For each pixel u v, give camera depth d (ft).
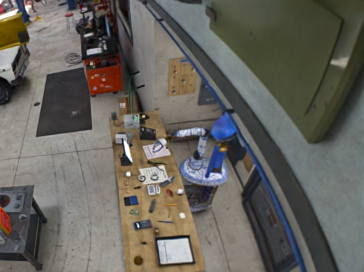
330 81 1.402
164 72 9.895
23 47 22.459
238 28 2.777
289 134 2.361
